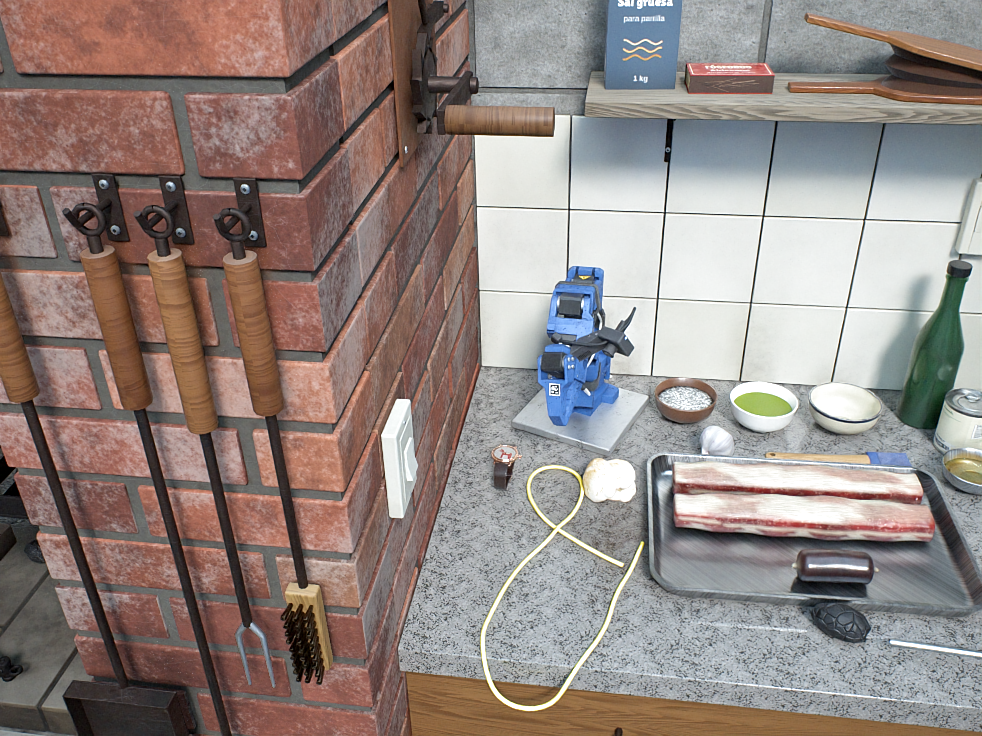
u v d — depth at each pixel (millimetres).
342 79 766
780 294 1480
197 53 646
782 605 1136
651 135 1377
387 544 1022
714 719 1093
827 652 1072
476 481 1359
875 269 1435
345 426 831
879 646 1078
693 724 1103
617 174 1416
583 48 1334
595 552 1216
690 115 1198
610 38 1219
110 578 952
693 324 1531
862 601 1099
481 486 1349
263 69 645
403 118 963
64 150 700
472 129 857
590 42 1328
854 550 1213
